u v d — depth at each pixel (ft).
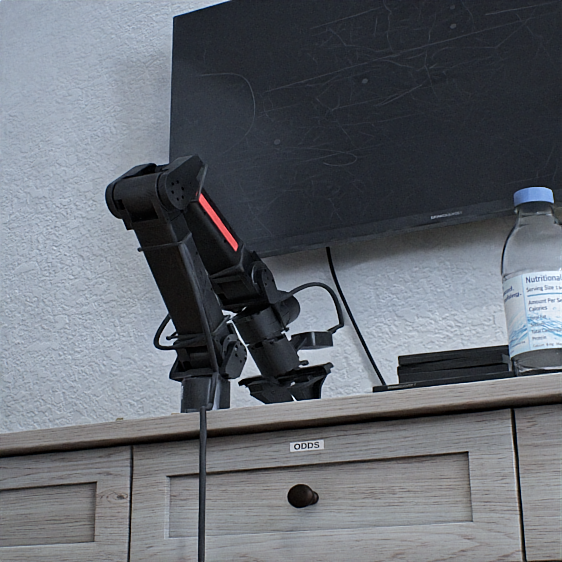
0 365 7.761
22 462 5.438
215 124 7.052
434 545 4.394
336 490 4.676
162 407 7.049
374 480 4.612
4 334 7.827
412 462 4.560
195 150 7.063
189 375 5.335
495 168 6.081
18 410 7.570
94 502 5.208
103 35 8.246
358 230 6.358
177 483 5.035
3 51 8.687
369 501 4.595
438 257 6.486
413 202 6.248
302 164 6.663
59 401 7.434
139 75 7.966
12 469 5.454
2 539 5.387
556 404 4.340
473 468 4.413
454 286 6.387
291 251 6.586
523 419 4.380
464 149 6.201
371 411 4.591
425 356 5.115
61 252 7.811
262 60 7.031
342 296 6.656
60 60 8.373
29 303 7.807
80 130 8.070
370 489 4.608
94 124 8.025
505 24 6.315
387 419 4.704
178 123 7.192
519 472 4.328
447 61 6.416
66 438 5.254
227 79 7.114
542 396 4.292
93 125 8.026
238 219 6.757
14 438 5.395
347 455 4.673
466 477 4.440
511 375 4.878
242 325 5.840
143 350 7.245
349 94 6.657
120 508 5.105
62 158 8.070
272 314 5.874
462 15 6.461
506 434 4.393
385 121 6.487
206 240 5.577
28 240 7.985
